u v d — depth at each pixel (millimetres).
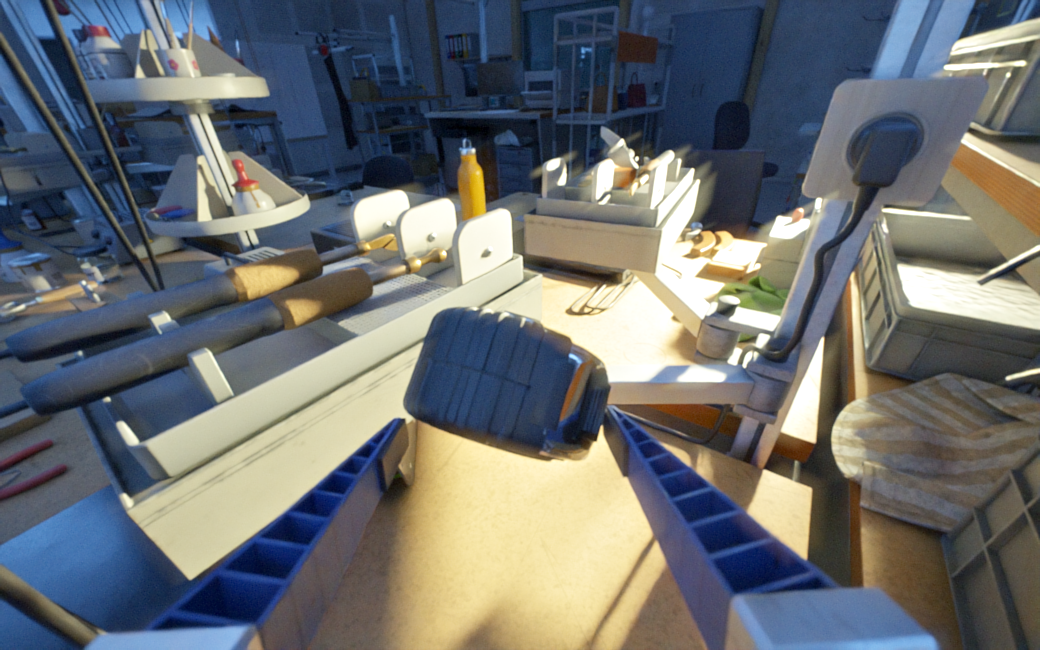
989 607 322
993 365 551
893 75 294
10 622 340
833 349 927
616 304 857
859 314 790
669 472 124
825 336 1088
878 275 755
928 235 946
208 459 246
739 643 68
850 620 64
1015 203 324
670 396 407
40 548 396
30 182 1154
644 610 360
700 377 401
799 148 4869
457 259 370
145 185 2056
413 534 428
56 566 380
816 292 327
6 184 1118
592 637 344
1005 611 296
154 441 215
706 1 4723
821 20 4277
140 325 295
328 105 6366
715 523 93
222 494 240
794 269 802
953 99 258
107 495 447
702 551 84
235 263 834
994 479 438
